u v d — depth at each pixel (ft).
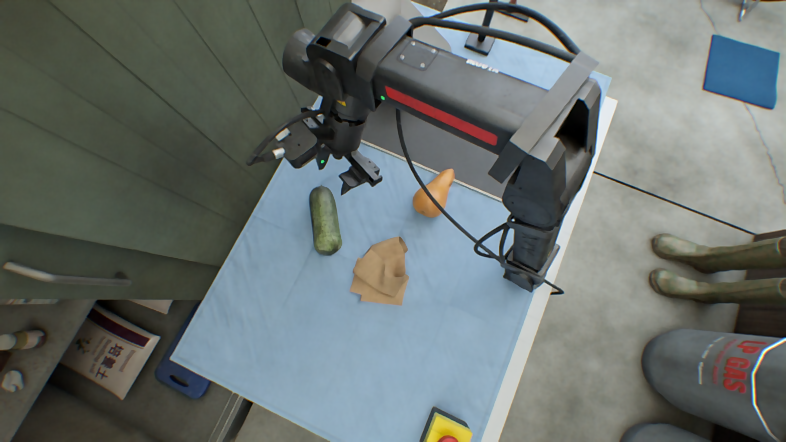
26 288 1.379
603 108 2.428
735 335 3.576
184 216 1.947
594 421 4.350
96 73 1.217
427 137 2.350
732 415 3.241
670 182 5.051
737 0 5.757
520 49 2.519
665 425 3.995
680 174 5.078
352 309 2.111
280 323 2.091
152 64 1.396
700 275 4.757
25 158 1.119
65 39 1.092
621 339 4.568
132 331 4.232
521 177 0.916
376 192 2.275
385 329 2.086
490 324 2.096
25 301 2.722
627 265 4.782
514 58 2.502
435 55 0.968
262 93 2.165
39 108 1.096
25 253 1.323
